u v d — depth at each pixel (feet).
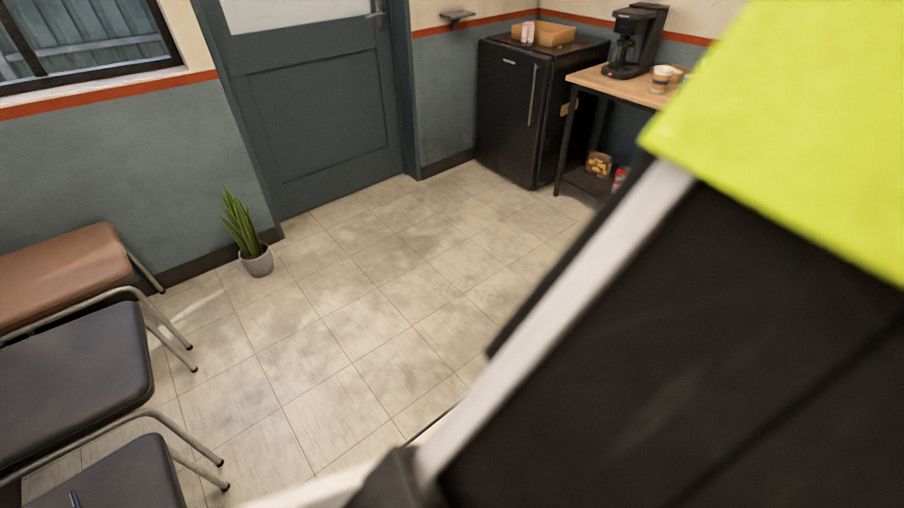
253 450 4.488
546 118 7.475
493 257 6.965
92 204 5.271
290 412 4.830
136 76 5.044
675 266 0.186
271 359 5.411
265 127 6.743
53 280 4.450
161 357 5.450
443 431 0.260
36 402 3.333
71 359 3.657
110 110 4.914
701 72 0.188
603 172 7.956
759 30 0.174
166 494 2.793
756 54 0.172
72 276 4.493
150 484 2.839
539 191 8.574
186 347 5.494
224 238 6.664
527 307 0.235
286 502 0.253
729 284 0.169
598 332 0.206
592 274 0.210
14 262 4.684
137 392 3.402
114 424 3.353
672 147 0.189
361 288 6.425
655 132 0.198
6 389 3.424
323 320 5.926
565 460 0.202
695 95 0.187
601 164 7.907
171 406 4.903
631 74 6.568
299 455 4.442
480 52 7.817
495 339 0.247
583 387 0.205
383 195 8.517
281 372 5.256
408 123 8.179
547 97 7.168
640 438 0.179
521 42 7.262
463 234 7.466
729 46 0.181
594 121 8.687
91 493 2.800
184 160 5.701
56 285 4.385
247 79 6.205
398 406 4.880
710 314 0.171
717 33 6.274
